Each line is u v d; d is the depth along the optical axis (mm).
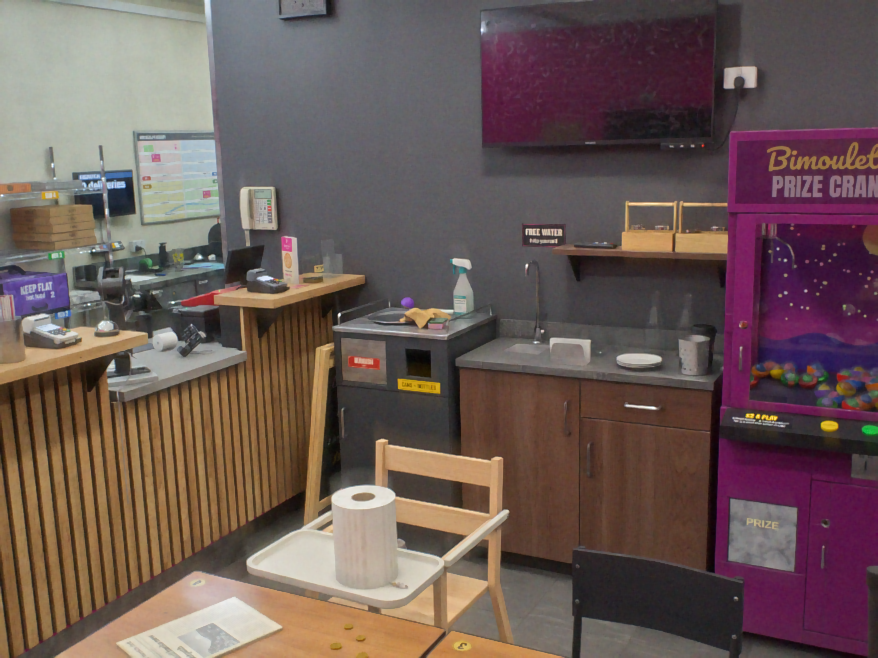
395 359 3956
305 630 2052
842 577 3130
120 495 3476
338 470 4369
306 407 4486
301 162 4582
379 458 2800
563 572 3902
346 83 4385
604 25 3694
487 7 4002
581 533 3757
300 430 4455
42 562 3163
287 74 4524
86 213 5969
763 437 3054
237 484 4061
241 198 4692
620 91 3714
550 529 3818
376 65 4295
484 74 3961
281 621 2093
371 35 4279
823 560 3113
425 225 4334
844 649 3172
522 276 4160
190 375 3698
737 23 3562
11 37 5855
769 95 3558
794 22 3472
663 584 2160
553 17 3781
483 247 4221
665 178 3794
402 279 4444
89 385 3276
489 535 2641
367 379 4045
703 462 3473
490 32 3914
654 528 3610
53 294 5648
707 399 3422
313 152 4539
